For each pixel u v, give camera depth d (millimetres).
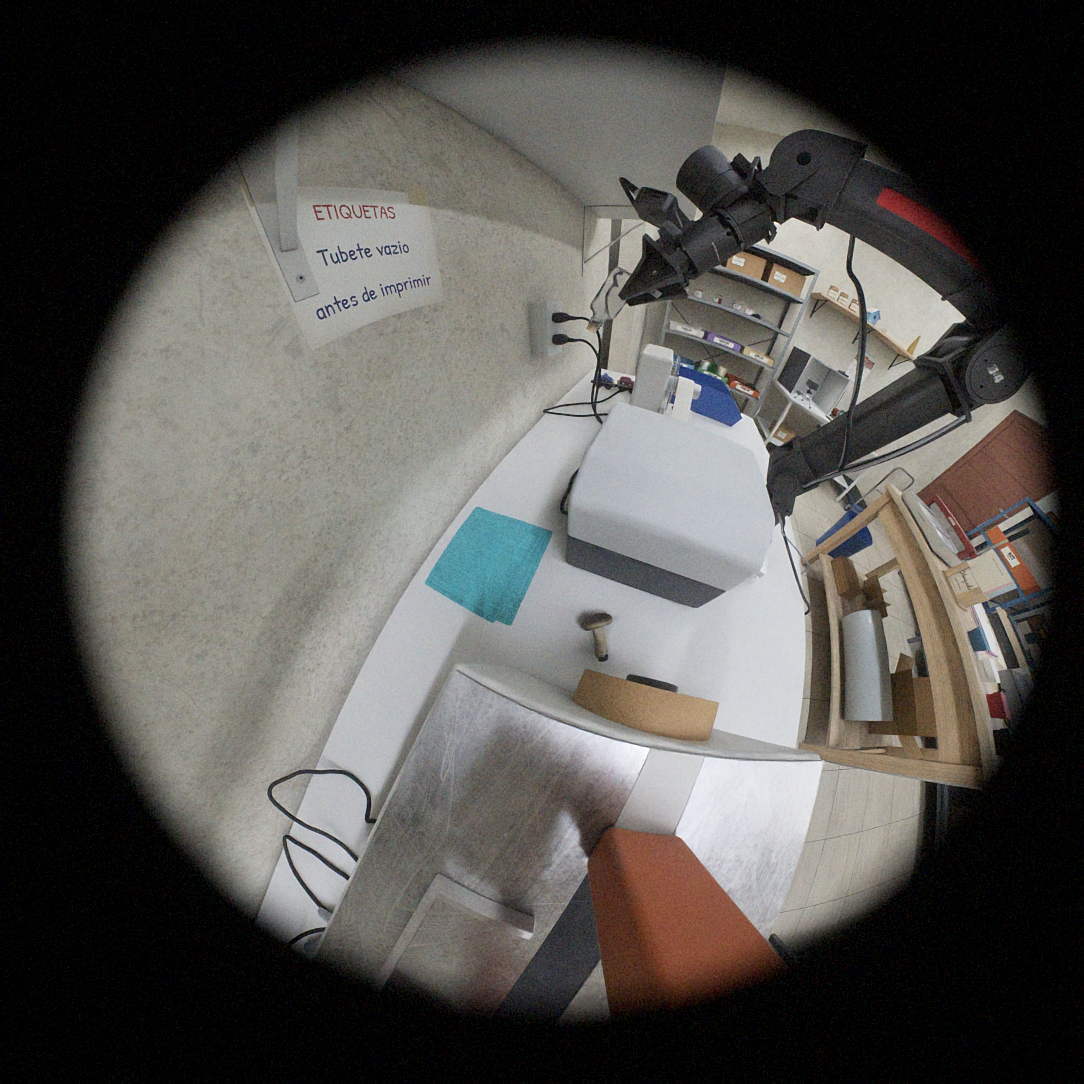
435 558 328
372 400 171
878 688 340
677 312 1596
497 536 345
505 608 289
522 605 293
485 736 89
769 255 650
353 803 108
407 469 255
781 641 241
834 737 410
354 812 100
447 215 99
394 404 198
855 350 802
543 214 185
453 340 225
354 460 179
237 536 79
